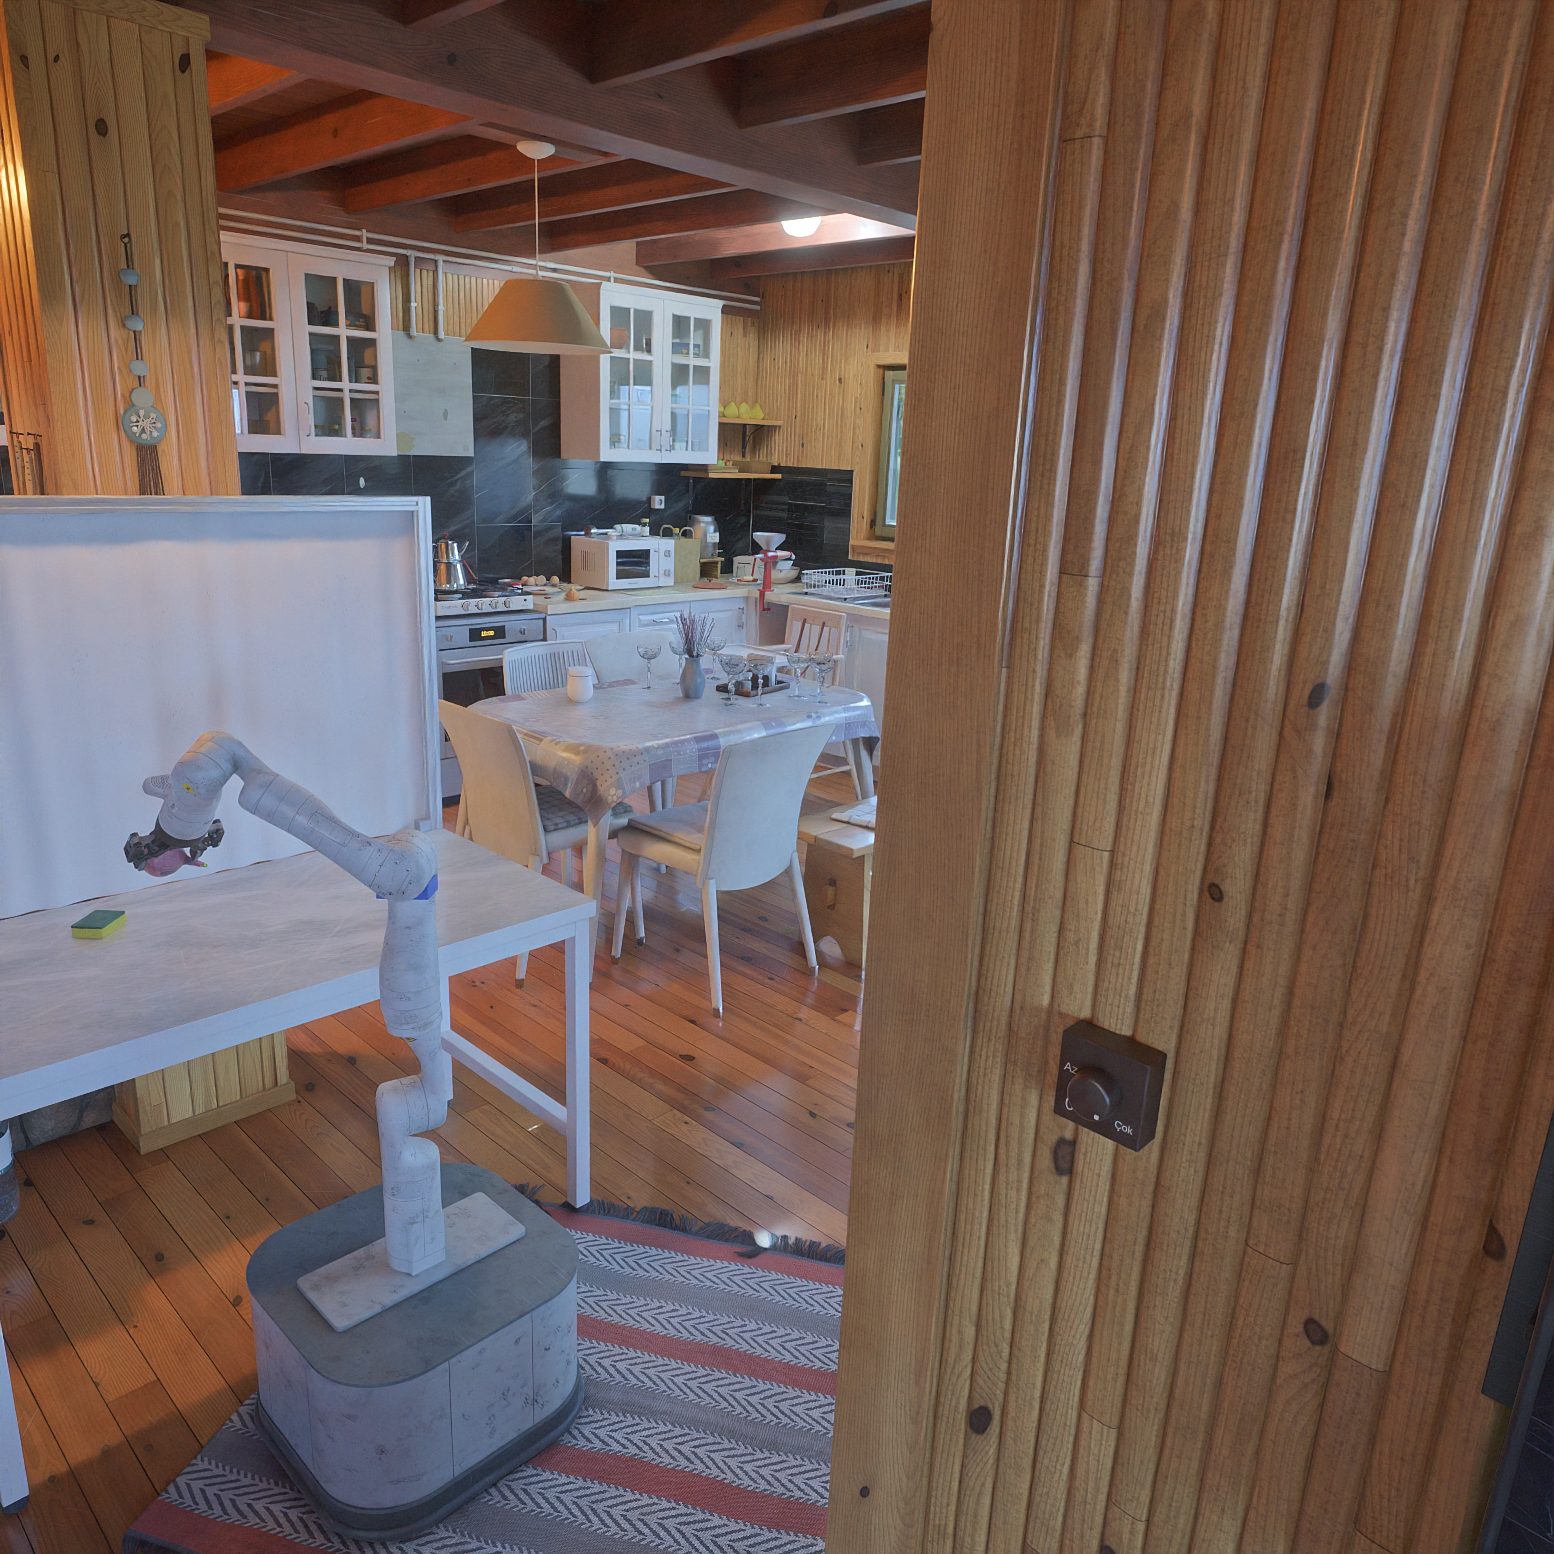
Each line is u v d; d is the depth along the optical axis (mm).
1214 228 670
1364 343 626
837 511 6620
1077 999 824
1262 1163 748
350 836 1720
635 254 6095
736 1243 2515
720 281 6535
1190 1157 782
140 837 1828
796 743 3441
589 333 3742
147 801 2338
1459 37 578
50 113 2182
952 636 836
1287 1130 731
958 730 847
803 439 6718
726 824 3439
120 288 2324
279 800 1709
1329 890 688
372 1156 2767
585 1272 2407
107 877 2314
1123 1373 854
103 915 2173
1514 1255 650
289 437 4709
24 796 2181
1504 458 591
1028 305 751
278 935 2176
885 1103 963
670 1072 3193
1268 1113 743
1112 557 749
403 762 2735
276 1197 2606
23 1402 2037
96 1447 1954
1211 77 663
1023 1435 929
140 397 2370
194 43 2317
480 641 5263
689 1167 2778
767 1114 3013
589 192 4680
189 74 2327
